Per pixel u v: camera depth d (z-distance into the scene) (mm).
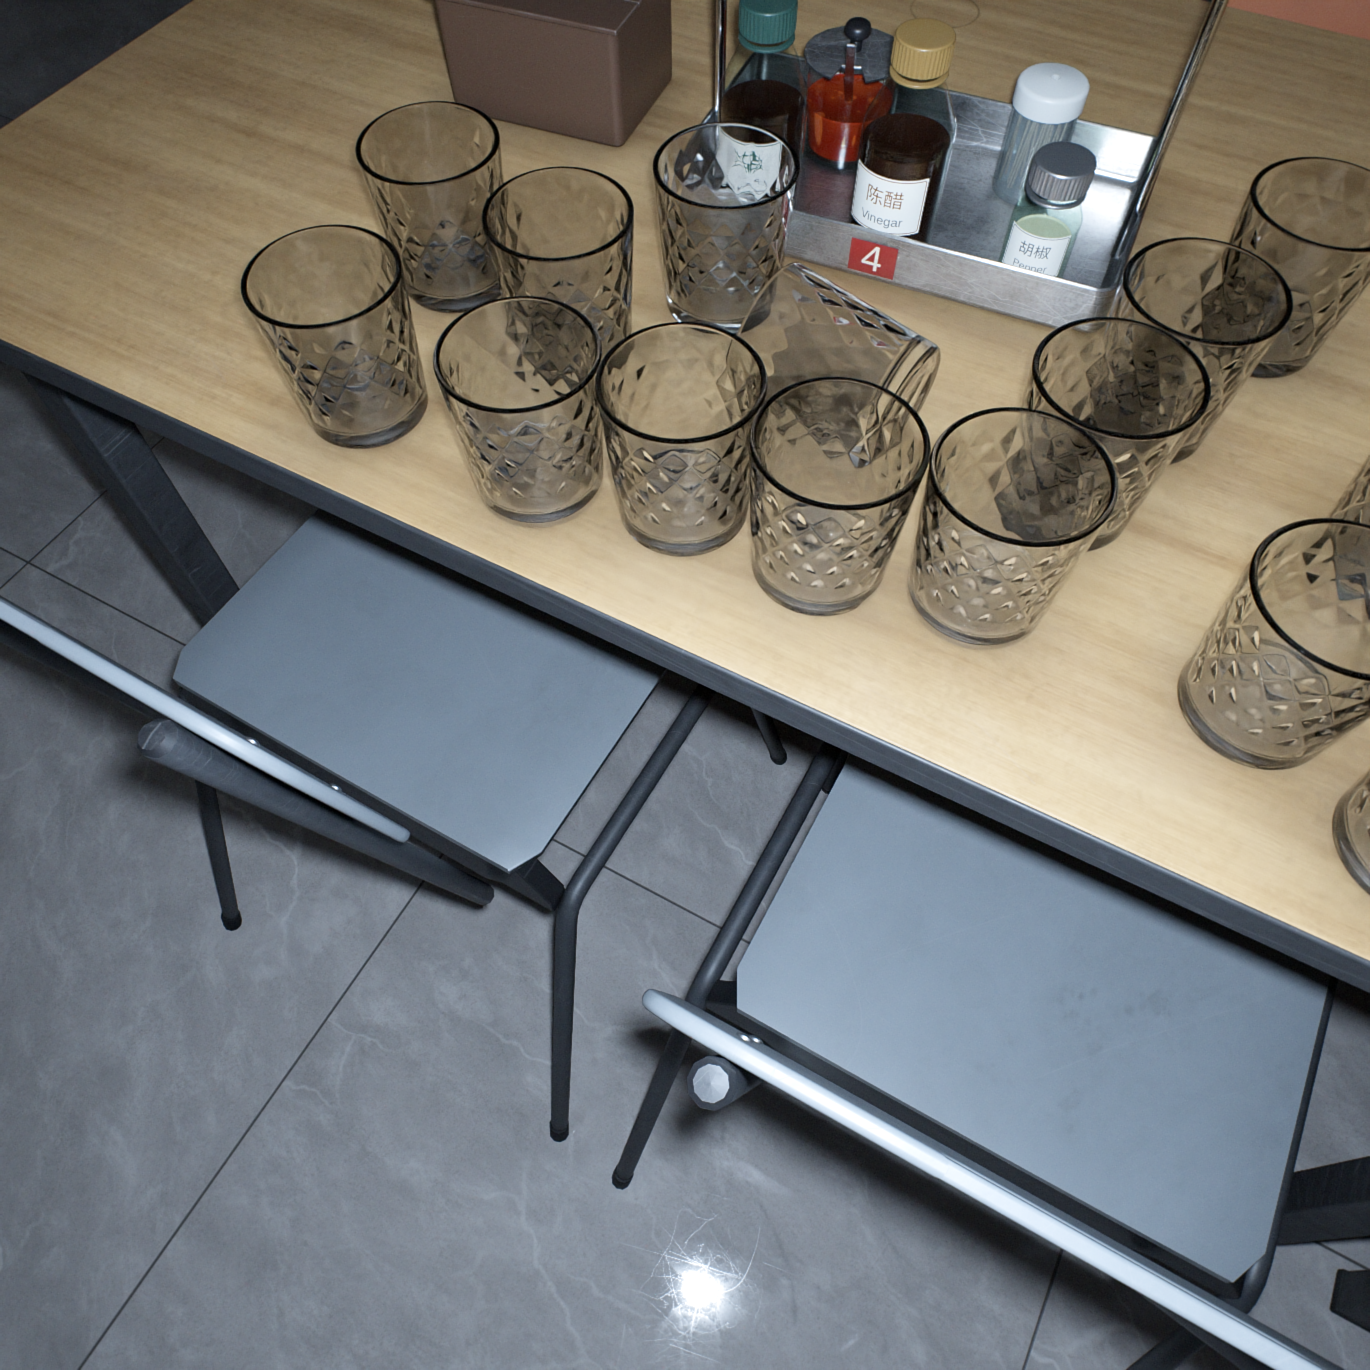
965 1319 1007
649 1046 1143
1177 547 545
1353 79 766
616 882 1241
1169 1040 709
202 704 913
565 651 879
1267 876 452
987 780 477
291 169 727
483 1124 1104
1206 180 706
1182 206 692
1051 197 585
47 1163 1090
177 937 1213
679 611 528
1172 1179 664
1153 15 816
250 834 1279
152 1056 1145
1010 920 755
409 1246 1046
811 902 760
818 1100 346
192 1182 1079
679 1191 1068
